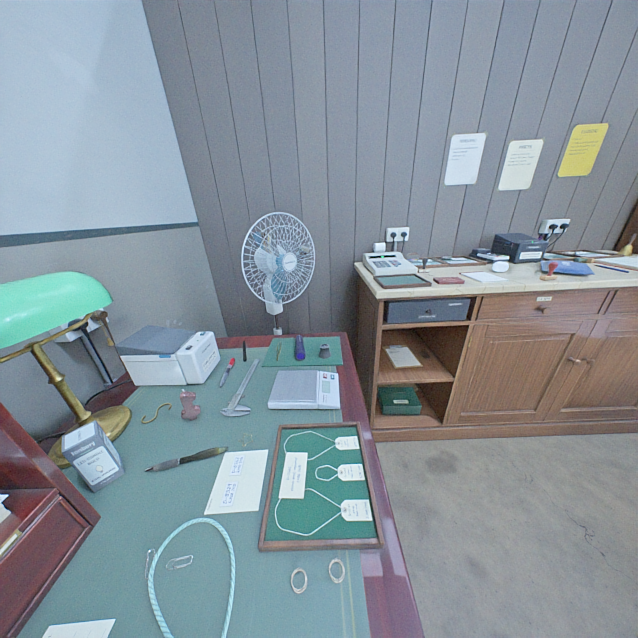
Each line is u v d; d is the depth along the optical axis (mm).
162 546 315
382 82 1037
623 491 983
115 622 260
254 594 274
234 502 364
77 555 315
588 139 1131
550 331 960
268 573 290
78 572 299
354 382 606
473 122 1101
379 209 1264
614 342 990
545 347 1000
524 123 1104
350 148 1143
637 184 1218
